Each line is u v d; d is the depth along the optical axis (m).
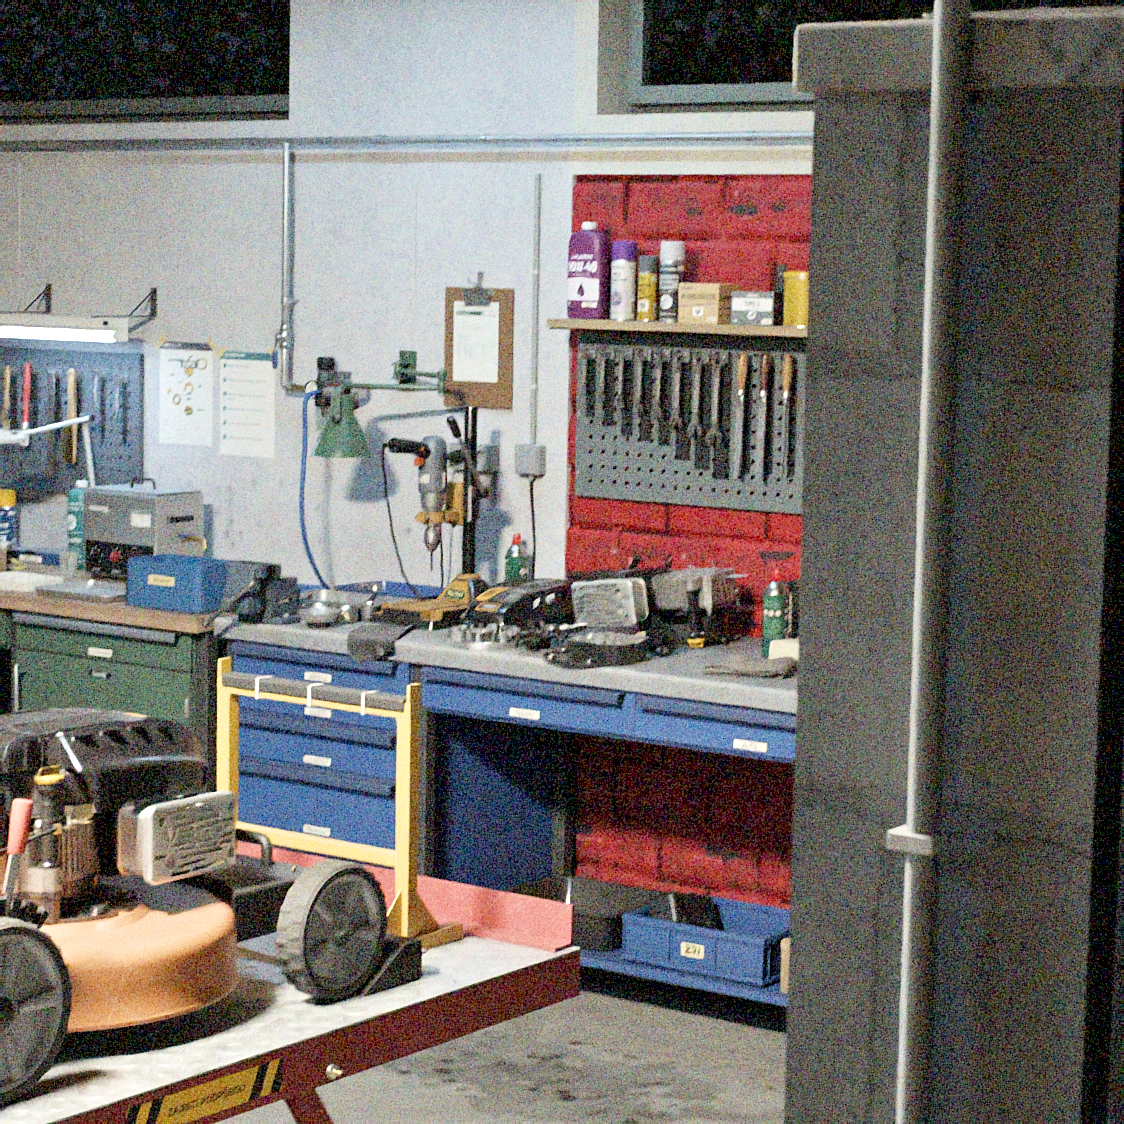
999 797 1.215
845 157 1.233
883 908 1.254
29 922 3.594
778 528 6.855
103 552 7.816
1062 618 1.188
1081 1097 1.201
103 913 3.832
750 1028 6.635
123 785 3.826
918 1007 1.223
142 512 7.712
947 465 1.197
